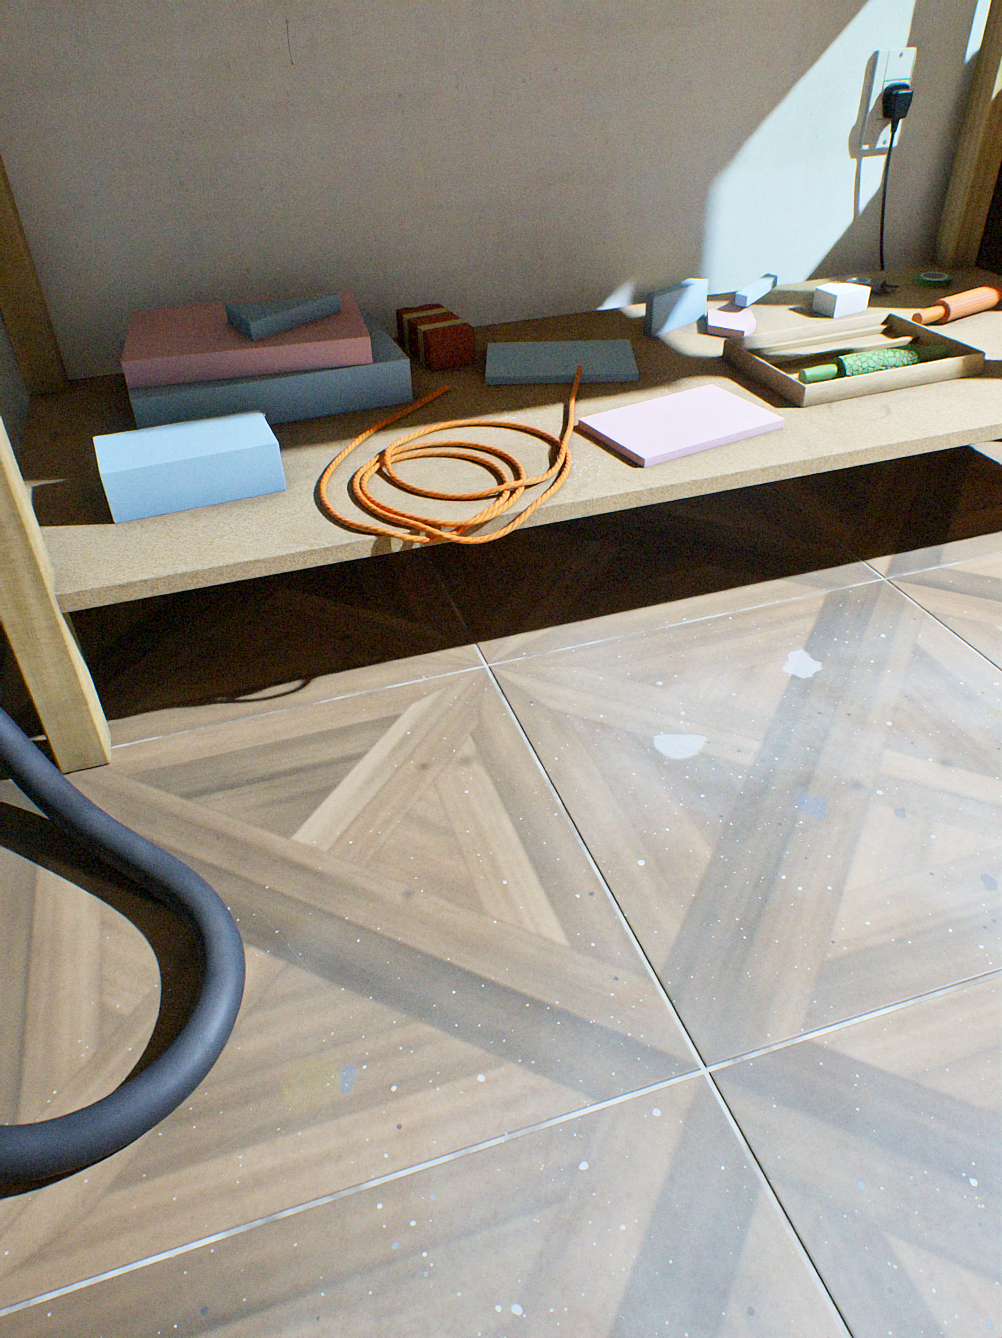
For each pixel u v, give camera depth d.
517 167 1.281
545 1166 0.606
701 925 0.748
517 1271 0.560
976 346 1.218
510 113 1.243
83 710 0.874
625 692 0.979
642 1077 0.651
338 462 0.999
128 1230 0.585
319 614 1.109
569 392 1.141
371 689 0.997
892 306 1.354
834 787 0.863
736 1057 0.662
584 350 1.224
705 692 0.975
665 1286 0.552
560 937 0.743
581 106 1.265
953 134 1.446
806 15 1.290
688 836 0.821
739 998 0.696
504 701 0.976
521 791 0.870
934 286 1.412
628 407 1.074
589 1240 0.572
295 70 1.147
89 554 0.868
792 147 1.381
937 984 0.701
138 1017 0.699
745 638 1.047
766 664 1.009
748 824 0.830
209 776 0.898
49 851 0.830
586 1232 0.575
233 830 0.843
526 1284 0.555
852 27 1.317
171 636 1.082
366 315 1.233
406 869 0.801
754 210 1.415
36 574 0.792
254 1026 0.690
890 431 1.026
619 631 1.065
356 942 0.745
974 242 1.471
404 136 1.220
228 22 1.103
